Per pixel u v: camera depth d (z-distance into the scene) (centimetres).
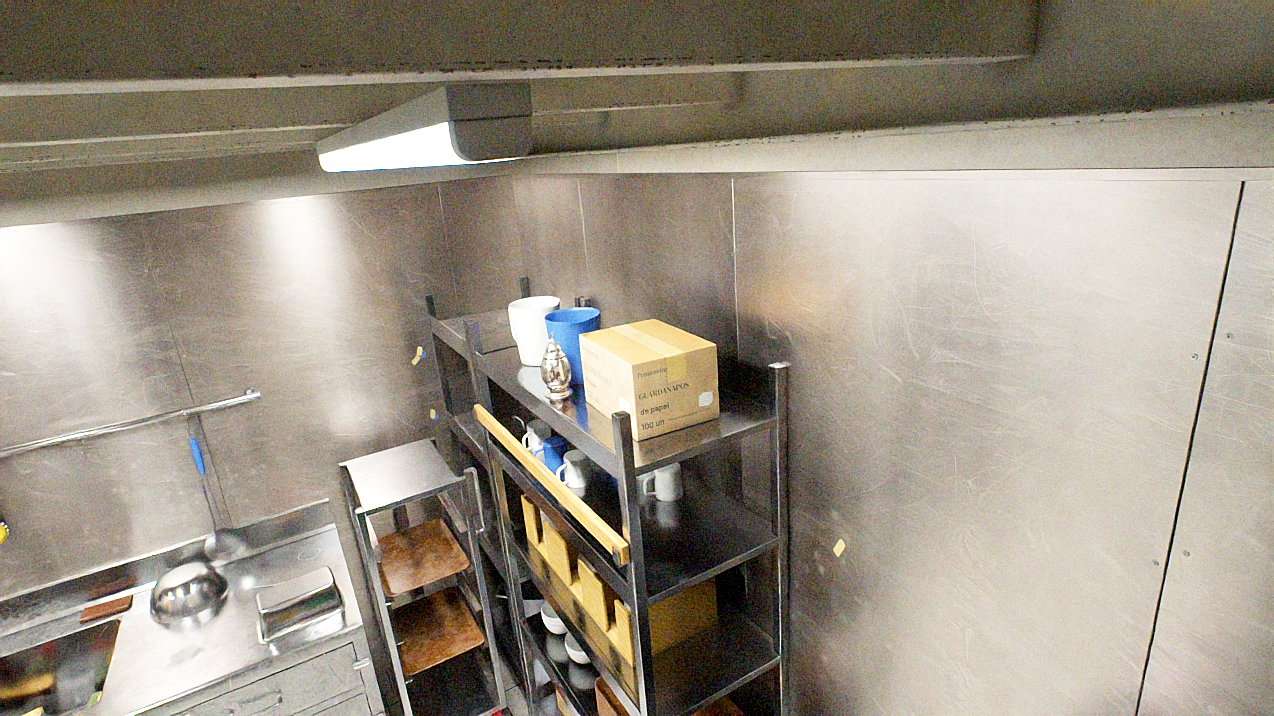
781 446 151.4
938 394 113.7
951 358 109.9
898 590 132.1
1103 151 84.0
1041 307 95.1
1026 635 109.3
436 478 228.8
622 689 160.6
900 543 128.9
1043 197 91.4
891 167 111.7
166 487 230.2
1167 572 88.5
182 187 213.2
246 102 95.5
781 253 139.7
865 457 132.0
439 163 71.7
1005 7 83.0
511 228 271.9
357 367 253.7
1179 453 84.1
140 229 210.1
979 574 114.6
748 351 157.2
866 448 131.2
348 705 211.3
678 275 176.2
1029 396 99.6
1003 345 101.4
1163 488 86.6
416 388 267.0
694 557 153.9
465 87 60.4
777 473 153.2
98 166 201.5
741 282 153.6
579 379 179.4
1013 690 114.0
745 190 145.1
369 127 94.6
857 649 147.2
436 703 260.1
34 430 208.1
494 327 247.3
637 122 176.5
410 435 270.3
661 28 59.8
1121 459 90.3
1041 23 86.6
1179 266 79.6
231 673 188.8
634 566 137.1
